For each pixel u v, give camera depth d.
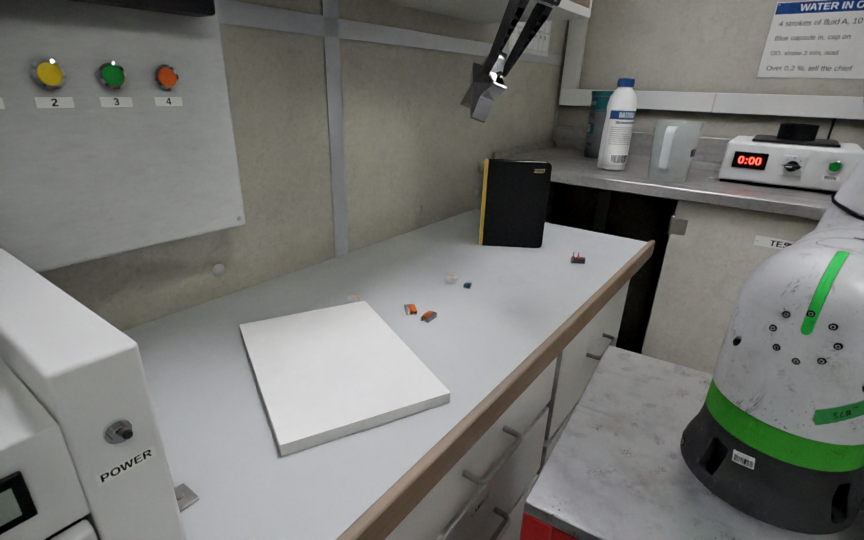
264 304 0.835
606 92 1.531
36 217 0.508
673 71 1.595
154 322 0.763
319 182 0.980
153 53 0.558
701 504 0.454
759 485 0.436
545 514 0.444
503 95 1.493
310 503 0.444
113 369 0.316
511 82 1.513
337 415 0.537
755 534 0.424
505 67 0.774
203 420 0.548
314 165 0.959
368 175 1.093
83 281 0.677
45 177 0.506
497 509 0.818
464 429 0.535
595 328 1.091
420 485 0.478
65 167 0.518
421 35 1.111
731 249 1.151
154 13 0.548
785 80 1.430
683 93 1.567
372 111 1.051
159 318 0.780
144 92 0.561
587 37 1.723
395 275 0.977
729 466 0.455
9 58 0.459
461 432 0.531
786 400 0.405
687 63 1.565
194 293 0.819
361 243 1.133
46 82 0.479
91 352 0.310
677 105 1.588
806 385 0.392
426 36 1.126
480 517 0.772
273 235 0.921
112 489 0.337
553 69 1.735
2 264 0.448
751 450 0.437
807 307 0.377
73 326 0.342
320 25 0.882
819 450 0.404
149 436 0.350
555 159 1.564
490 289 0.923
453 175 1.380
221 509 0.435
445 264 1.045
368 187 1.103
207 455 0.497
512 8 0.674
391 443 0.521
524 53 1.526
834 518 0.428
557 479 0.478
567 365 0.972
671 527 0.429
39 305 0.371
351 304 0.807
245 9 0.761
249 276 0.901
